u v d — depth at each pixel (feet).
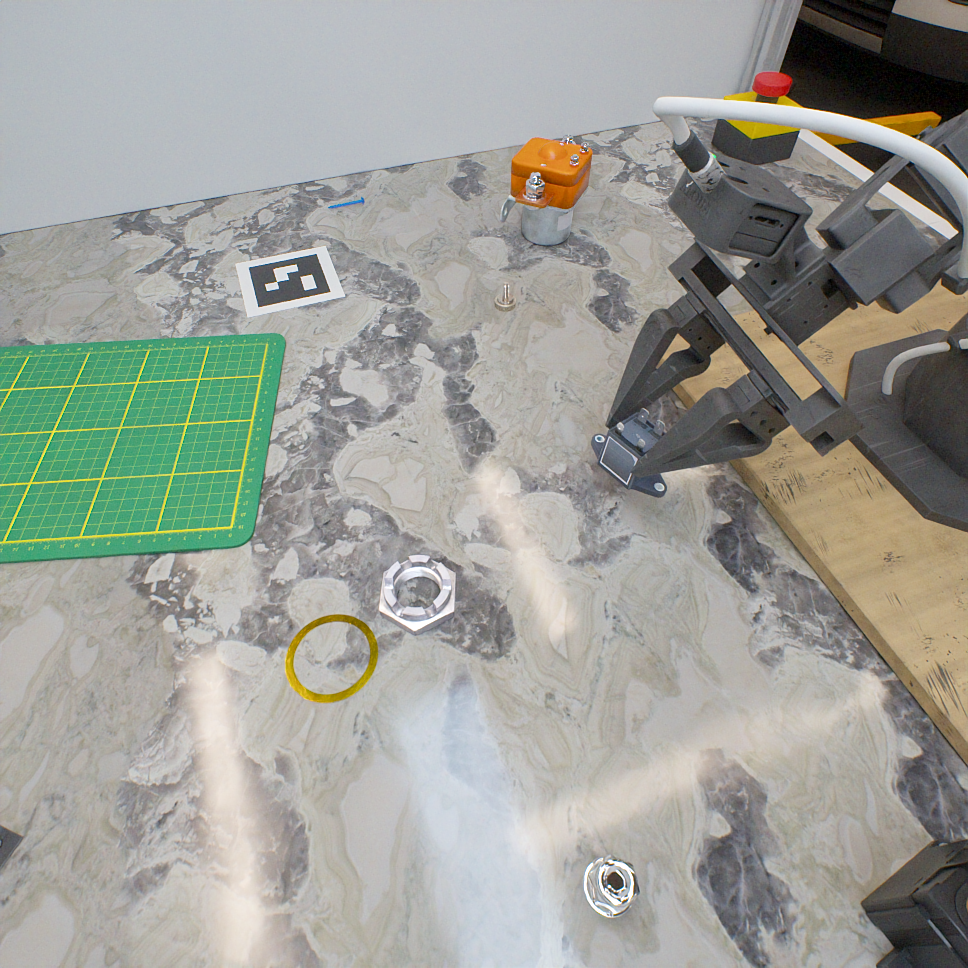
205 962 0.931
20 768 1.095
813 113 0.711
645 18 2.318
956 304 1.811
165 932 0.953
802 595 1.298
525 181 1.916
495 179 2.355
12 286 1.950
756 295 1.056
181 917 0.964
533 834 1.032
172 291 1.934
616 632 1.248
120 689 1.180
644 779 1.083
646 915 0.965
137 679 1.191
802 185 2.325
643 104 2.571
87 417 1.594
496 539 1.382
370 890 0.985
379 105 2.230
